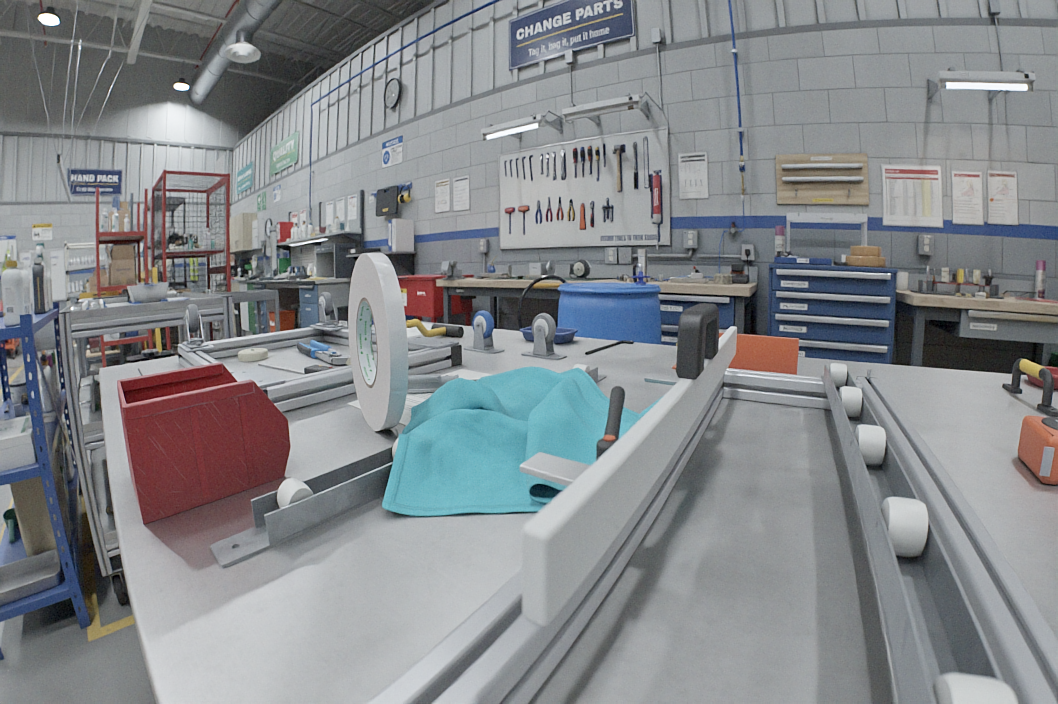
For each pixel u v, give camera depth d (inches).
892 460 8.29
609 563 8.84
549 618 4.75
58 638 31.82
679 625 7.23
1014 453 10.21
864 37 82.54
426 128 177.79
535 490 12.41
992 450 10.89
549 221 144.70
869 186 87.13
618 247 131.61
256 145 301.13
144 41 253.50
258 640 6.42
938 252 77.44
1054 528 6.16
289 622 7.04
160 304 47.37
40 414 33.13
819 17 89.03
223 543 8.93
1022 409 13.67
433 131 175.35
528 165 147.89
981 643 3.03
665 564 9.13
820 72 91.17
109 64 232.31
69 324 36.73
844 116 88.96
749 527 10.08
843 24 85.35
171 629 6.04
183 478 10.08
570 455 14.20
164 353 74.16
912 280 81.06
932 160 76.16
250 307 261.44
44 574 34.35
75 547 41.47
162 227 126.83
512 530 10.88
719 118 109.51
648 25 119.56
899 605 4.27
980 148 67.86
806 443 14.66
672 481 12.35
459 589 8.59
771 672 5.72
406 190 187.69
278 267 246.64
